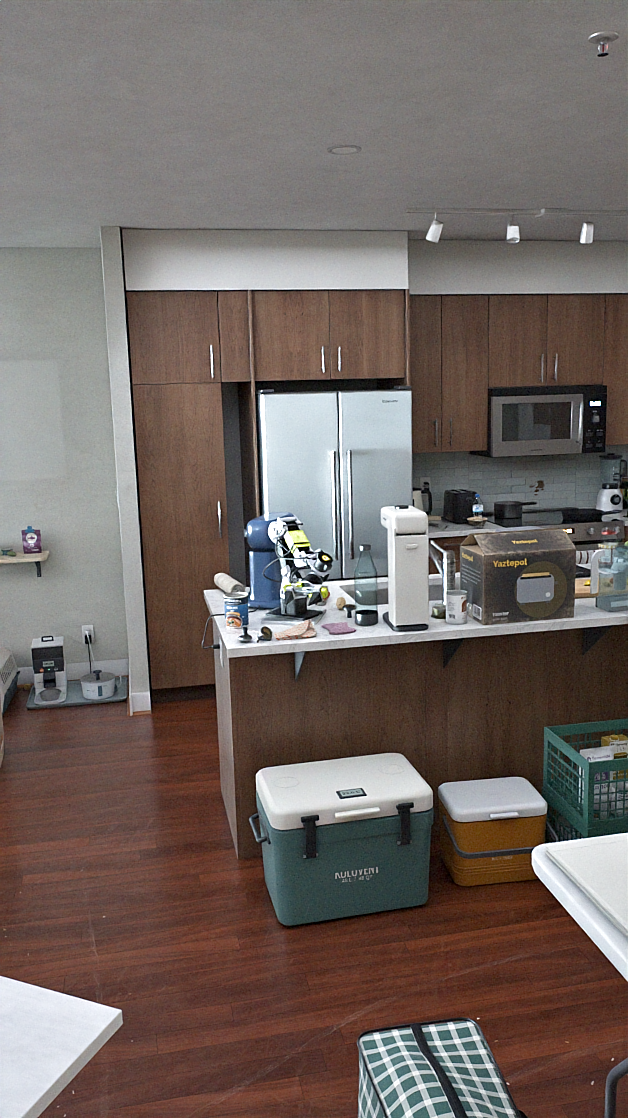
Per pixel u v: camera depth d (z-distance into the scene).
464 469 5.984
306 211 4.393
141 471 4.958
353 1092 2.309
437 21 2.154
